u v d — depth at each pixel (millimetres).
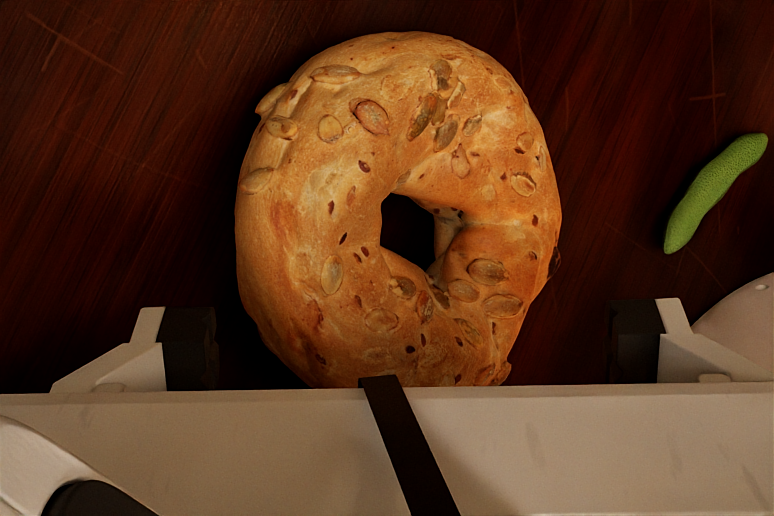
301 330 310
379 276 318
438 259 351
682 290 416
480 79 324
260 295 310
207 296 323
